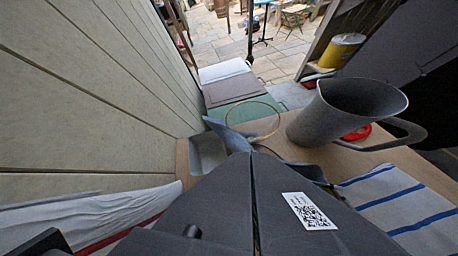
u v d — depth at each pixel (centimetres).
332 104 23.8
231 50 254.9
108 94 20.8
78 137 14.7
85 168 14.4
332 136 20.8
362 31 110.0
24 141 10.8
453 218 17.4
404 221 18.1
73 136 14.3
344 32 107.2
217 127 19.5
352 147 21.6
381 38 67.2
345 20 97.6
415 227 17.5
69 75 16.0
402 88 48.0
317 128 20.7
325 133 20.6
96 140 16.6
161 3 302.6
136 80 29.8
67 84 15.5
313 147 27.3
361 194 20.9
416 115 58.2
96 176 15.2
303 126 23.3
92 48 20.8
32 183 10.5
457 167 80.4
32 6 14.7
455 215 17.5
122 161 19.2
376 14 98.3
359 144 26.3
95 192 10.4
